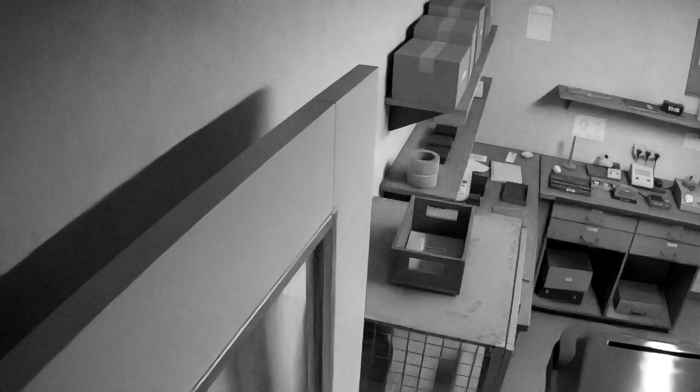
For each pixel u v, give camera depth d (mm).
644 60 2938
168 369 498
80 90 534
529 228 2657
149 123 670
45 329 367
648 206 2886
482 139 3540
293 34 1046
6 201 458
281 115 1070
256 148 653
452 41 1954
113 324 408
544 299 3427
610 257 3415
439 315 1413
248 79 908
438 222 1724
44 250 521
